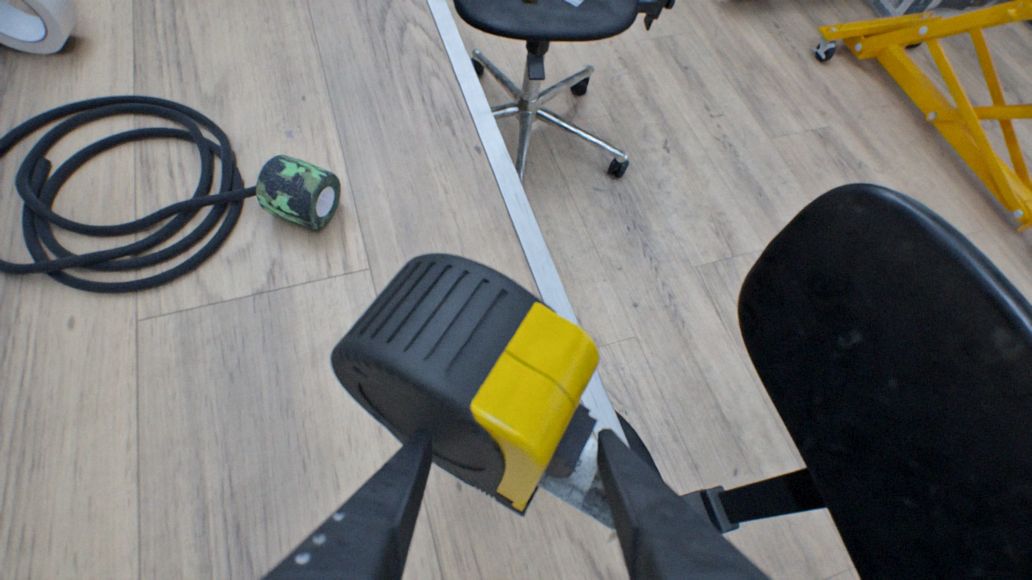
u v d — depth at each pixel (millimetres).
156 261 430
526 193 1535
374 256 455
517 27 1063
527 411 139
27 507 345
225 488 361
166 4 580
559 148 1628
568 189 1556
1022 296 328
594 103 1733
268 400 391
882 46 1804
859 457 449
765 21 2020
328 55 565
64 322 405
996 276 333
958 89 1629
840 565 1138
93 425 372
